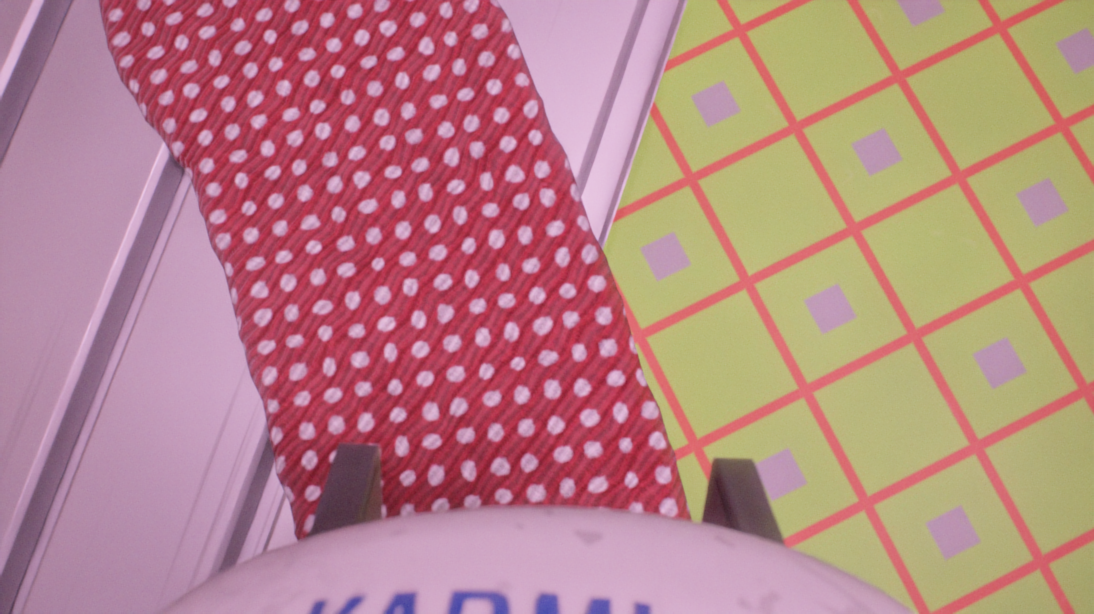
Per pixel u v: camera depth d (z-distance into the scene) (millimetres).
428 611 52
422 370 203
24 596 216
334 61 217
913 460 194
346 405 203
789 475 196
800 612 55
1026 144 204
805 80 210
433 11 217
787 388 199
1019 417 194
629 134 224
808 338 200
